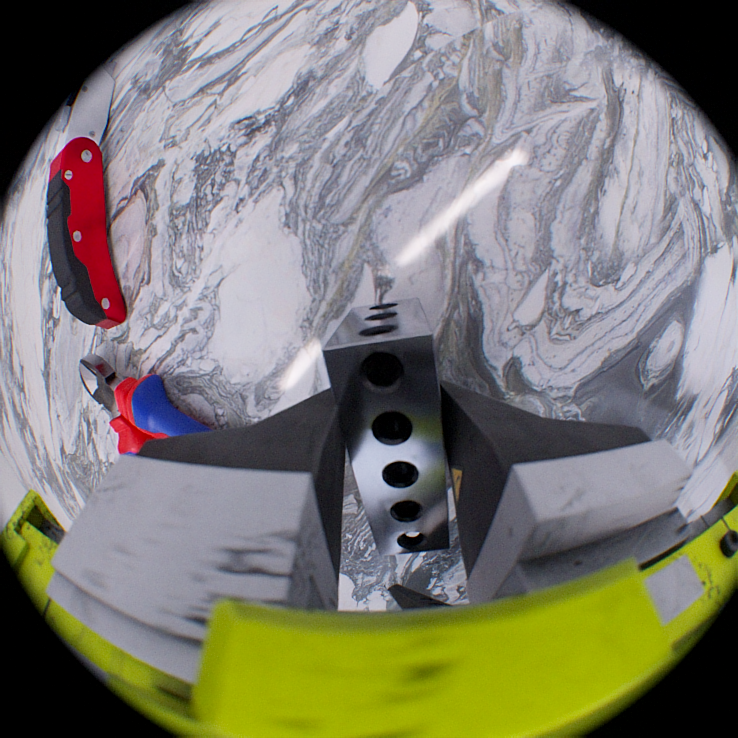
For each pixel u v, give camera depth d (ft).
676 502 0.521
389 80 0.271
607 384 0.408
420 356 0.233
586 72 0.220
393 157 0.316
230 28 0.212
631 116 0.237
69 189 0.226
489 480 0.171
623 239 0.324
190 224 0.351
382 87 0.276
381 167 0.322
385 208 0.341
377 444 0.264
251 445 0.172
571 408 0.427
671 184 0.270
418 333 0.228
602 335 0.381
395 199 0.337
